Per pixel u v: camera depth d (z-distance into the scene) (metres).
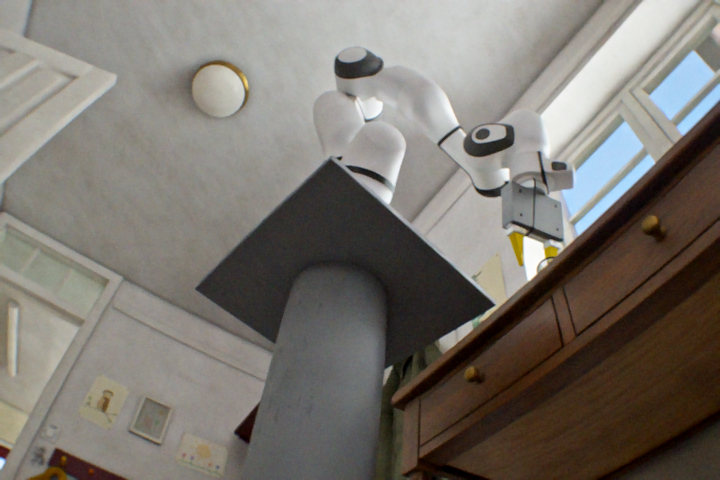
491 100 2.259
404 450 0.883
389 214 0.676
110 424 2.502
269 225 0.699
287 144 2.470
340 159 1.049
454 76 2.200
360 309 0.675
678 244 0.559
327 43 2.136
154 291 3.201
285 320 0.681
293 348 0.617
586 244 0.697
